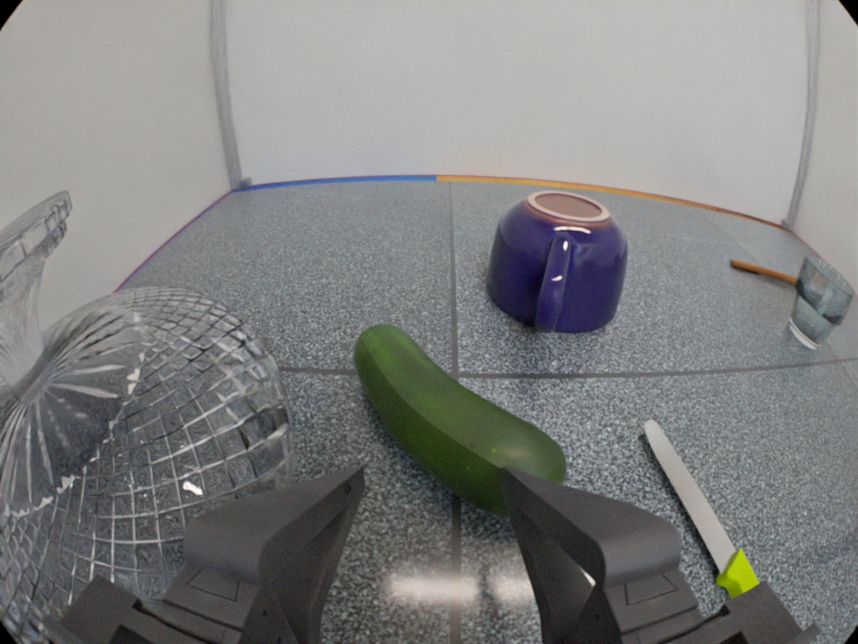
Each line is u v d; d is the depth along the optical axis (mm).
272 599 60
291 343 274
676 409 217
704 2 340
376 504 176
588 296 261
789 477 155
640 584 55
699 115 500
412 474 191
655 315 301
